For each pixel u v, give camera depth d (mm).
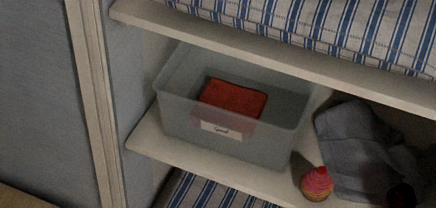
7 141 1581
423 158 1340
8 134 1556
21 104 1438
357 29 967
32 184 1682
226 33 1088
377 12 965
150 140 1393
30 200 1663
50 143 1500
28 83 1369
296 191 1308
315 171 1261
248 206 1636
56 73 1301
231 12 1033
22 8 1207
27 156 1590
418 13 965
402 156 1334
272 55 1053
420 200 1292
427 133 1422
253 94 1470
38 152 1553
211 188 1672
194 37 1085
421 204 1292
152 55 1387
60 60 1266
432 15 971
